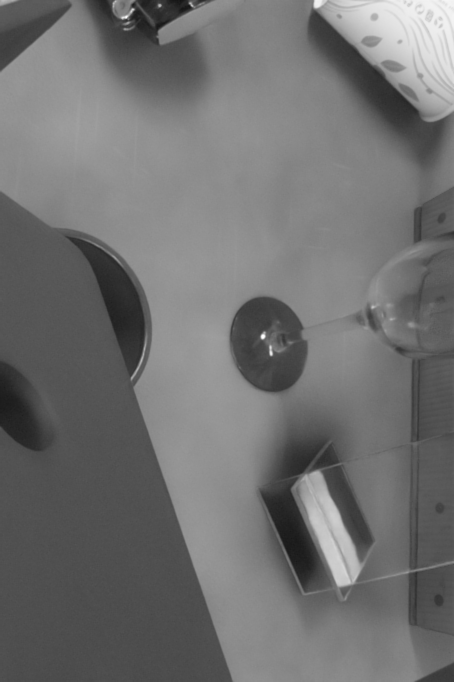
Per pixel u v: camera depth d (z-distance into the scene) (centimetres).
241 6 62.4
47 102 53.9
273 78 62.9
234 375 57.7
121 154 55.9
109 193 55.1
